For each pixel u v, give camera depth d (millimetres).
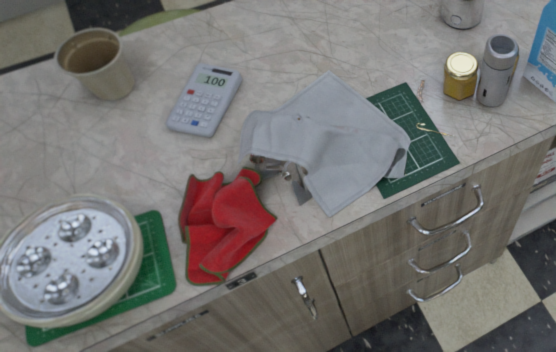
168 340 786
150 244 744
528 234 1603
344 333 1250
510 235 1322
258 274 761
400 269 1085
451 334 1441
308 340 1147
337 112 869
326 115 872
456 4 937
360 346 1413
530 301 1498
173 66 910
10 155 807
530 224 1481
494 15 1013
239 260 737
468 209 1009
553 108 906
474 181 911
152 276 721
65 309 647
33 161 804
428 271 1059
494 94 870
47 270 670
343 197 798
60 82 881
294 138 742
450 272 1307
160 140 834
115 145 826
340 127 770
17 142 819
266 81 904
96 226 703
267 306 878
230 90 870
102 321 691
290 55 936
